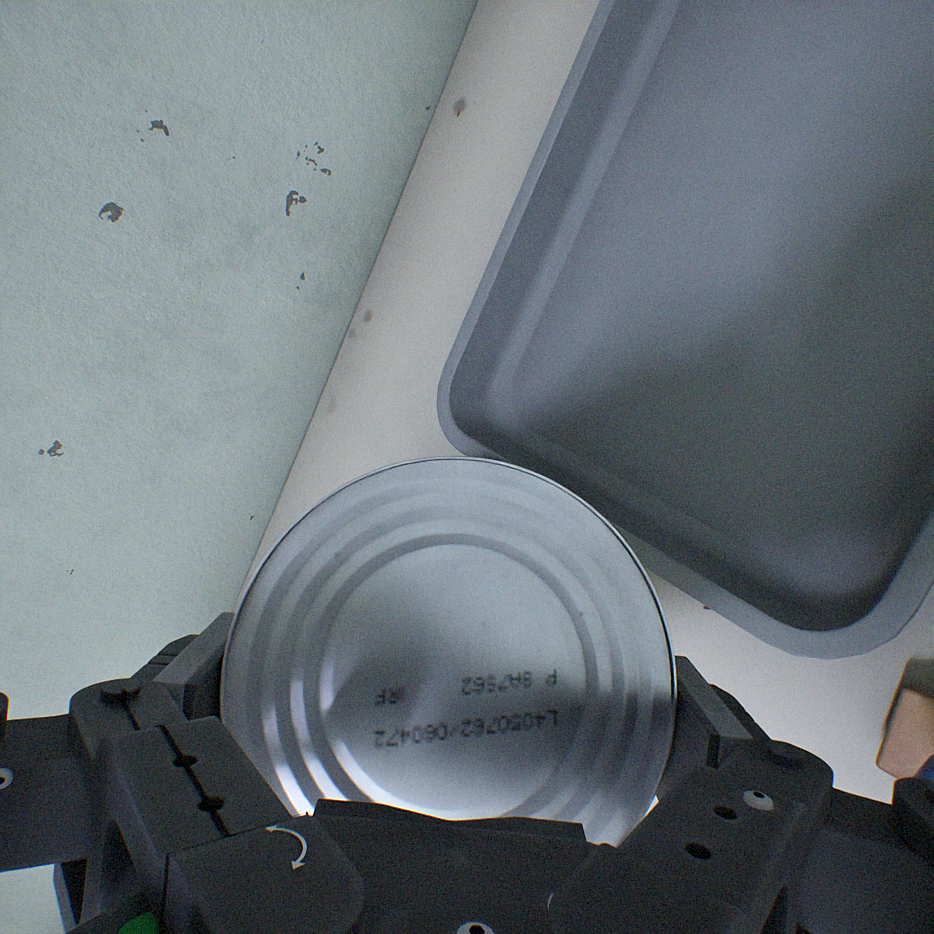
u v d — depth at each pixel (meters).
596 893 0.063
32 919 0.411
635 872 0.066
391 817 0.087
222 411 0.360
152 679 0.124
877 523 0.213
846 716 0.213
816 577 0.220
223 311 0.340
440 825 0.085
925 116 0.223
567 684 0.128
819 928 0.102
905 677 0.206
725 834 0.078
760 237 0.248
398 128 0.362
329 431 0.382
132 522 0.353
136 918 0.067
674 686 0.129
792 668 0.223
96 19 0.269
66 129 0.275
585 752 0.127
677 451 0.254
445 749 0.125
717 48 0.270
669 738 0.127
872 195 0.228
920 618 0.205
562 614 0.130
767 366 0.239
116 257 0.302
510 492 0.132
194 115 0.301
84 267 0.296
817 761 0.108
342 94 0.337
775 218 0.246
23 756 0.099
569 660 0.128
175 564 0.378
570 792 0.126
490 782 0.125
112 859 0.084
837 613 0.209
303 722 0.124
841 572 0.216
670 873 0.071
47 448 0.315
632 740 0.128
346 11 0.324
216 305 0.337
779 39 0.256
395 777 0.124
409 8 0.342
